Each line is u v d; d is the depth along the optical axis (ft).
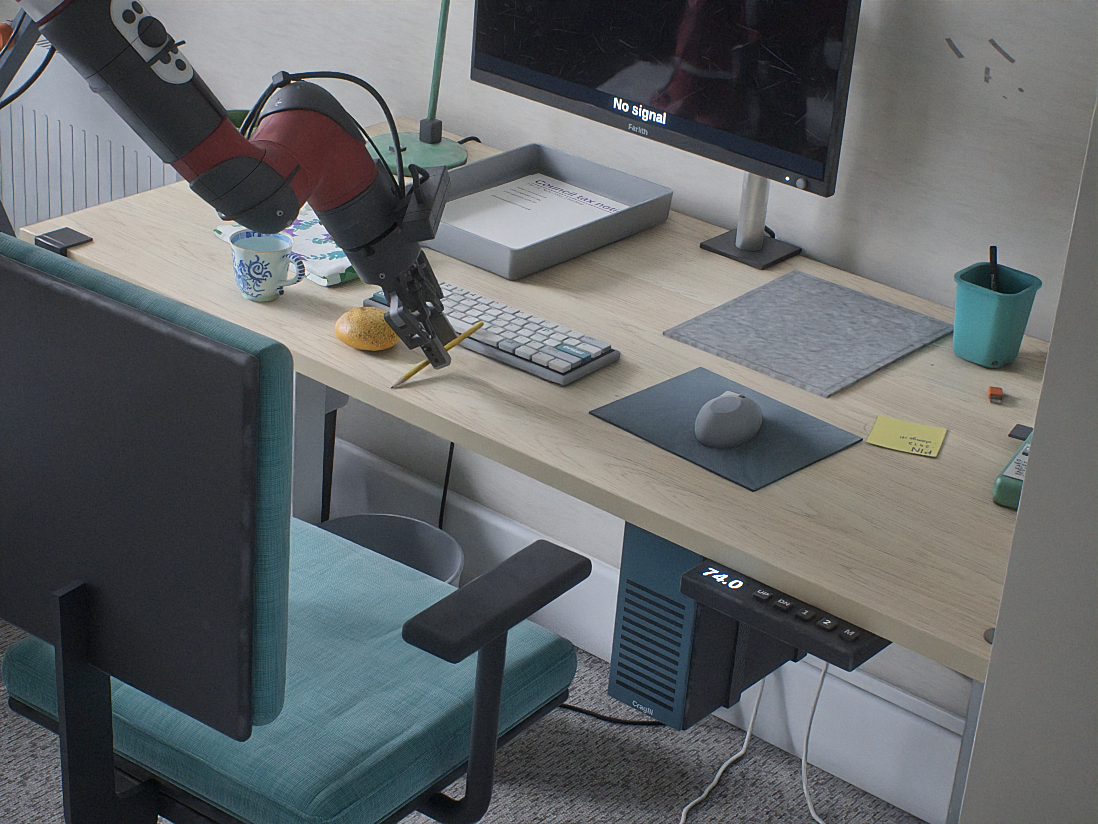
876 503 7.412
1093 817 3.144
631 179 9.716
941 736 9.716
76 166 12.028
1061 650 3.095
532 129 10.269
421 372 8.072
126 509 6.601
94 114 11.796
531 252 8.903
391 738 7.372
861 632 6.812
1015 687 3.164
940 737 9.720
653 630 8.025
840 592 6.859
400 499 11.541
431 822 9.644
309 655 7.770
